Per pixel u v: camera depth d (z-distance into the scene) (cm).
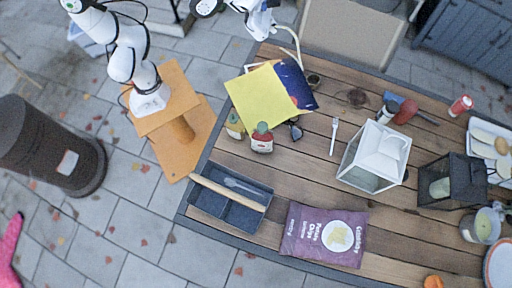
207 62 200.9
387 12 196.8
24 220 151.9
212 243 151.7
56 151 121.3
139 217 156.6
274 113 101.7
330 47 117.0
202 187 90.4
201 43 208.5
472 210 86.9
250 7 69.7
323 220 80.4
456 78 198.6
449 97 190.9
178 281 142.5
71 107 187.3
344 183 92.2
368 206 88.6
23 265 139.5
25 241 146.2
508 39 150.2
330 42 115.2
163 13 199.7
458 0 146.7
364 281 79.2
